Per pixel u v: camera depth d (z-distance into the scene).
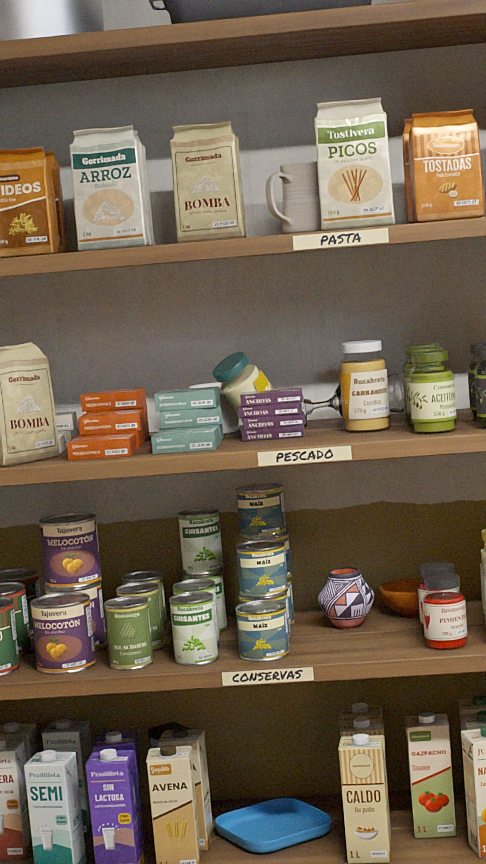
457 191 2.433
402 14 2.355
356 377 2.547
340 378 2.578
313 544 2.863
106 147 2.467
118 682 2.523
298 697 2.904
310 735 2.911
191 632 2.540
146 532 2.885
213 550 2.733
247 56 2.625
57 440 2.577
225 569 2.882
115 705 2.932
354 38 2.507
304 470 2.846
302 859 2.609
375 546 2.854
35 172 2.478
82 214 2.479
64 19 2.470
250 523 2.726
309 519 2.857
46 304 2.845
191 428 2.601
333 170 2.443
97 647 2.700
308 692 2.901
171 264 2.816
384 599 2.750
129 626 2.545
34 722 2.949
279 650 2.543
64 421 2.722
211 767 2.934
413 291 2.789
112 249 2.435
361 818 2.557
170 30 2.384
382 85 2.747
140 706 2.929
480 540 2.838
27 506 2.897
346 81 2.751
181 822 2.582
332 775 2.918
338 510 2.851
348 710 2.755
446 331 2.793
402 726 2.895
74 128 2.799
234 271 2.809
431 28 2.464
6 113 2.805
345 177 2.442
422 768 2.638
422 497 2.835
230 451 2.467
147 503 2.877
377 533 2.851
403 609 2.729
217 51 2.526
